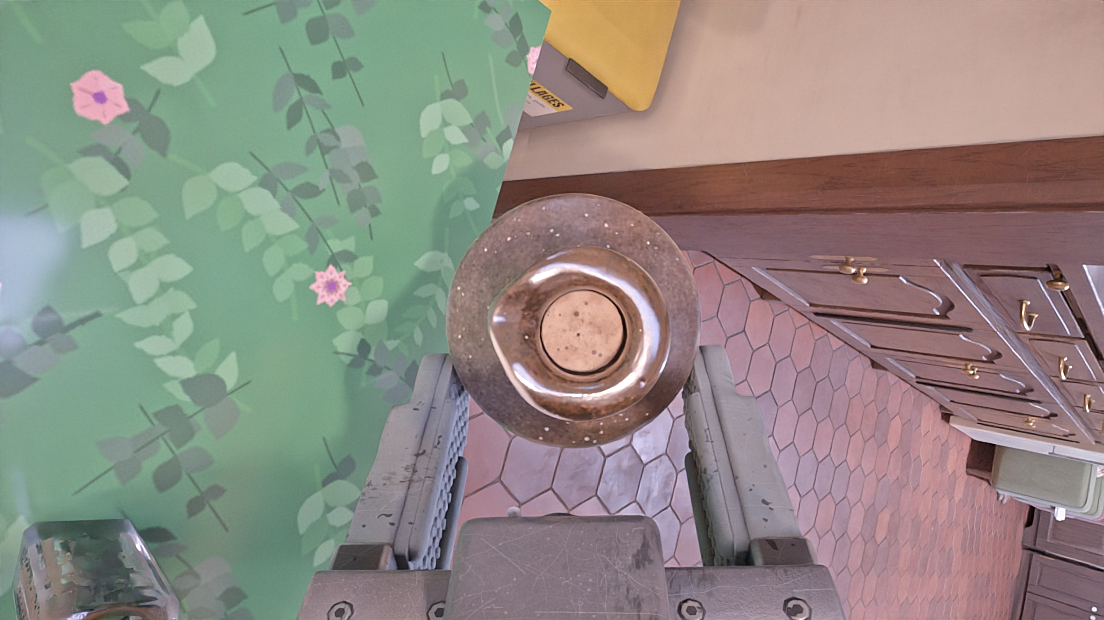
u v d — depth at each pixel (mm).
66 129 213
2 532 209
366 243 289
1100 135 595
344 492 291
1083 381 1871
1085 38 627
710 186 878
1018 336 1613
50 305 214
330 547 288
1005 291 1316
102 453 227
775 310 2160
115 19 220
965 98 691
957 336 1781
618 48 895
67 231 215
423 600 115
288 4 258
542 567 95
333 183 276
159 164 232
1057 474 3489
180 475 245
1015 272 1214
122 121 223
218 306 249
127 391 231
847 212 748
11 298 207
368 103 284
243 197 252
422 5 298
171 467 242
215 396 251
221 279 249
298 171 266
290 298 268
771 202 807
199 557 251
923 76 731
